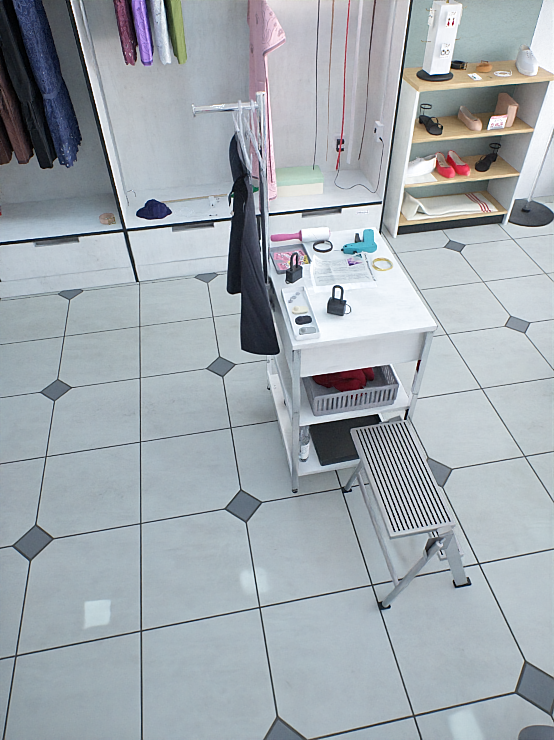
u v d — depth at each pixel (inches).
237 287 77.97
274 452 88.83
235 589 72.57
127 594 72.30
